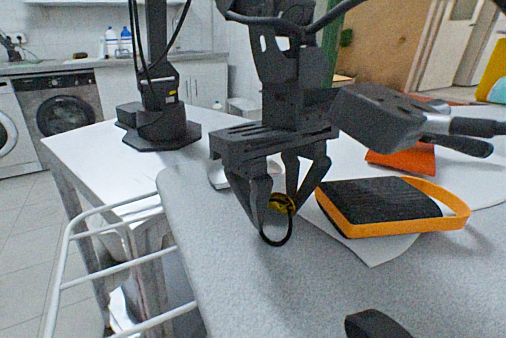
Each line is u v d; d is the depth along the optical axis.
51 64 1.888
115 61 1.959
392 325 0.139
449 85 4.345
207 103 2.450
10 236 1.442
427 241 0.242
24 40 2.184
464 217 0.229
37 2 1.966
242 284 0.209
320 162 0.242
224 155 0.198
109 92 2.068
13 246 1.371
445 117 0.128
